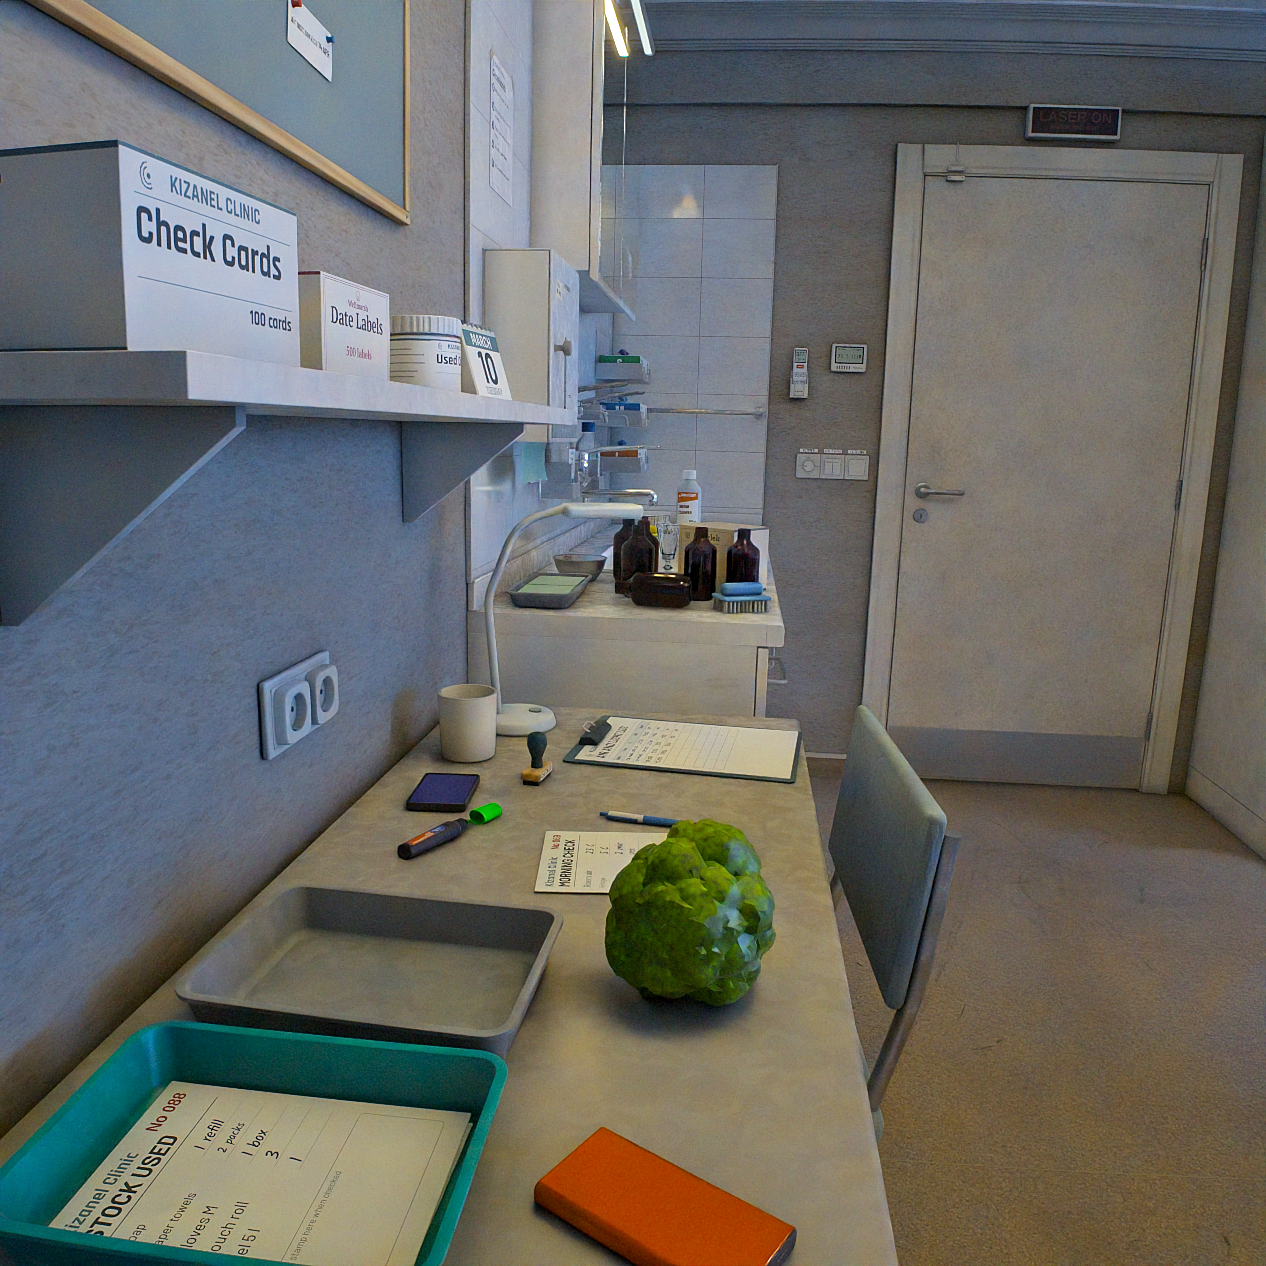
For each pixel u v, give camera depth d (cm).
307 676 101.6
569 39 187.7
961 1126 166.7
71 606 66.0
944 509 323.7
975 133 300.0
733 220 312.2
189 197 48.7
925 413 318.3
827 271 313.1
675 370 323.5
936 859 95.6
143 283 45.9
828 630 336.2
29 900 62.6
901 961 97.9
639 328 322.0
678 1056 69.8
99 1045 68.1
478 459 129.6
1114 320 306.2
